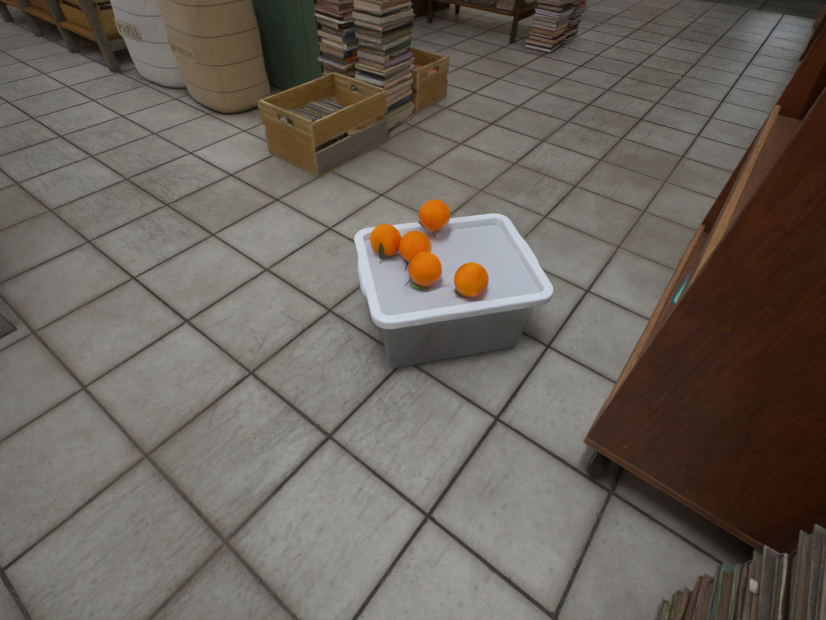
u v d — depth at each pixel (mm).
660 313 985
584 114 2269
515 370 1139
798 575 478
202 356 1140
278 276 1358
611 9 3825
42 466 931
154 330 1195
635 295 1346
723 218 667
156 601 773
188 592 783
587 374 1137
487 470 953
